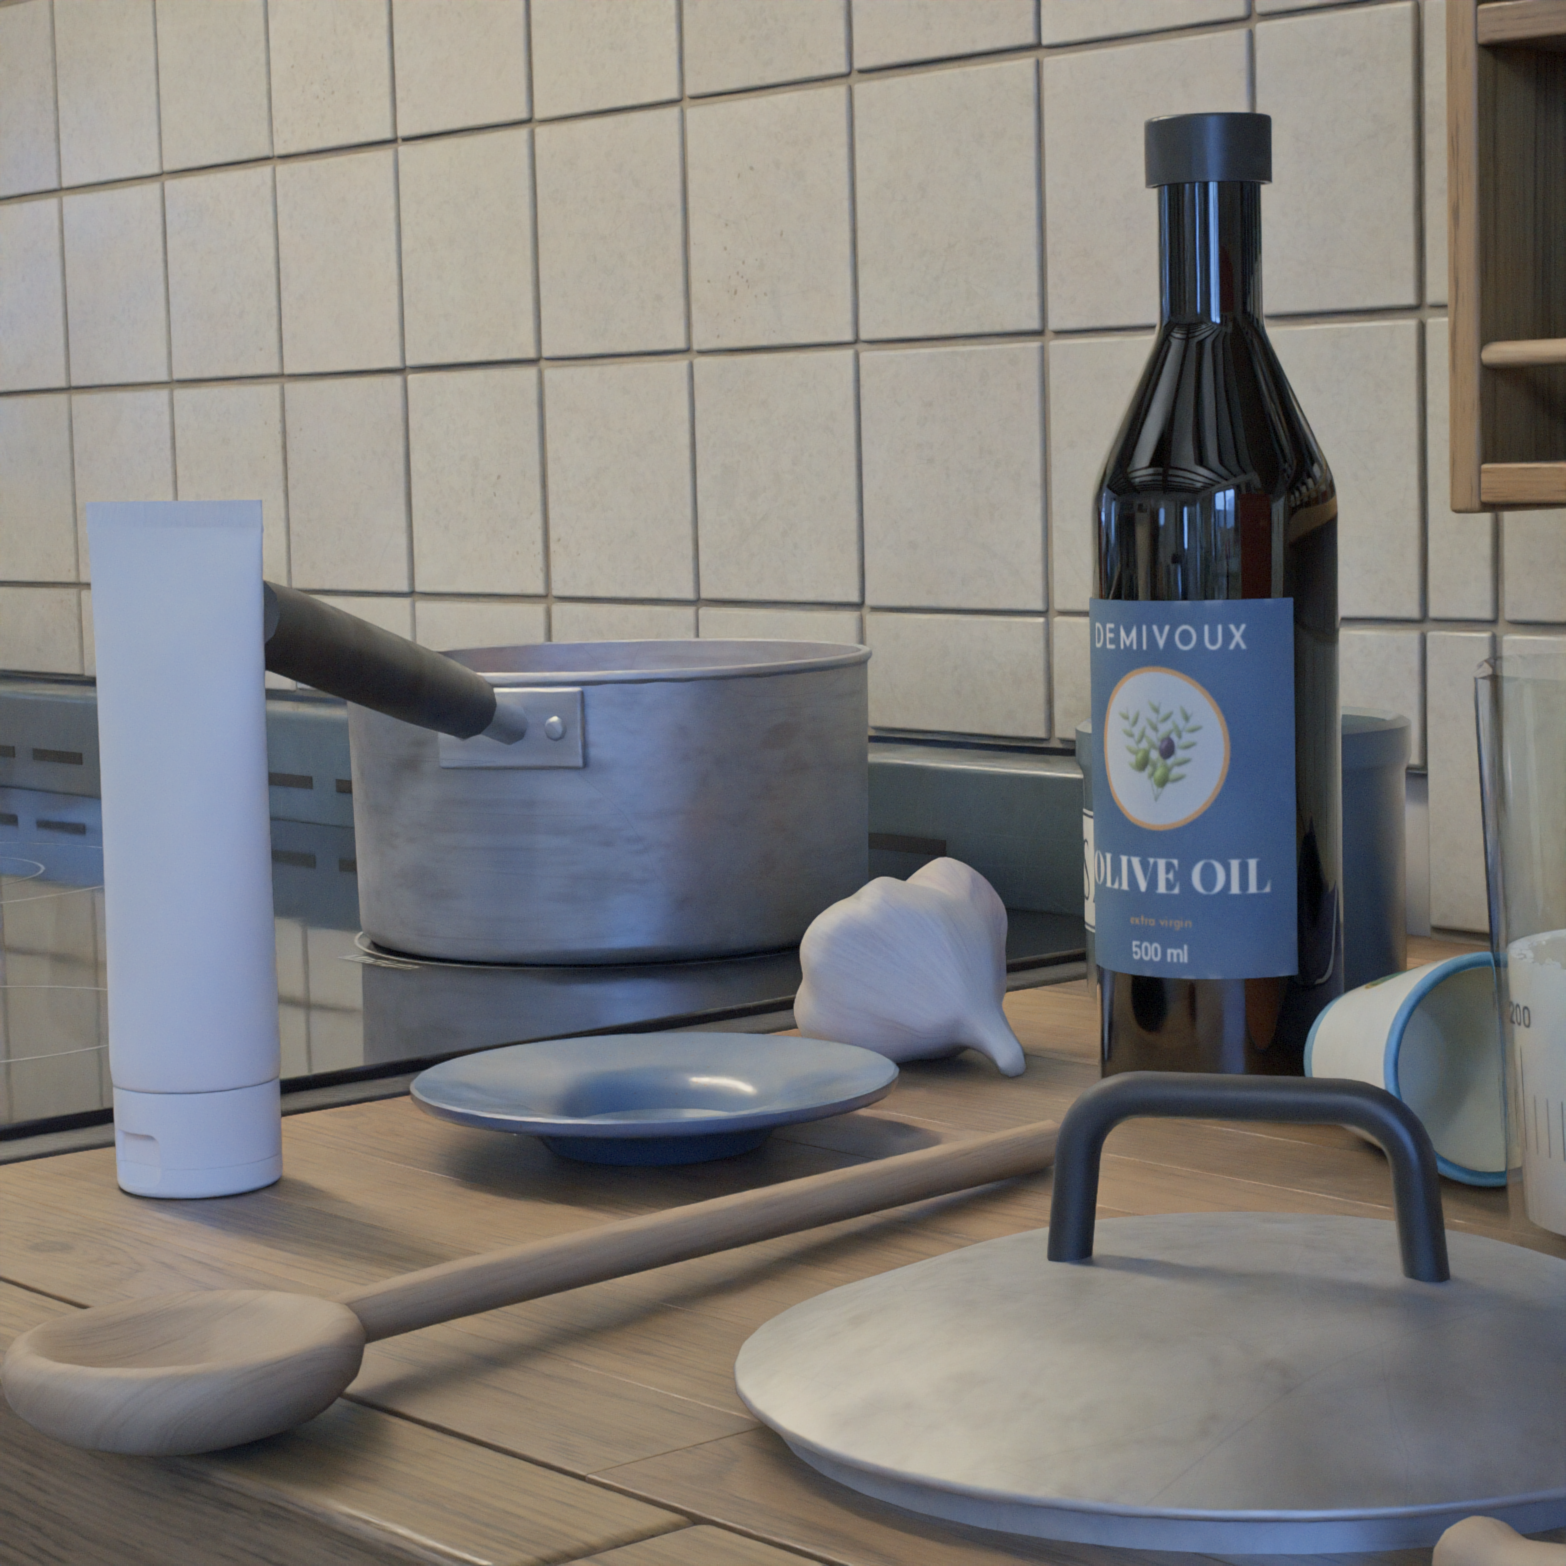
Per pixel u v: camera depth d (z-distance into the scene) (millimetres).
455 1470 589
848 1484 574
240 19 1667
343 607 1643
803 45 1363
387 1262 742
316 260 1635
